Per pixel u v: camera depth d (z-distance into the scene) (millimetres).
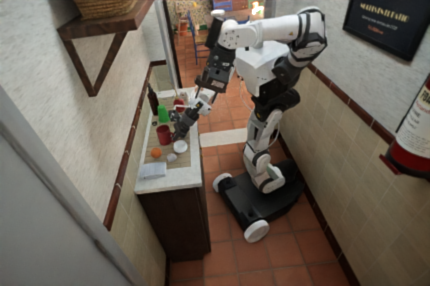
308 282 1518
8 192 461
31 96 554
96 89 820
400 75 926
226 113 3149
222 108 3256
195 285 1576
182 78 4154
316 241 1715
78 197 668
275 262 1634
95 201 787
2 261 430
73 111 725
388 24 943
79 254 662
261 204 1820
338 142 1411
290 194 1862
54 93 642
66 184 621
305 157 1932
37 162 531
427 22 782
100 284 752
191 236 1474
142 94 1541
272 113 1355
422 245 914
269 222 1825
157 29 1845
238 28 686
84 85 807
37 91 577
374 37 1024
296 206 1958
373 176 1140
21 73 532
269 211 1765
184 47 5463
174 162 1262
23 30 557
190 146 1353
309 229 1792
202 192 1481
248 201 1830
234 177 2062
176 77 2304
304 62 888
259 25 696
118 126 1087
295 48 734
